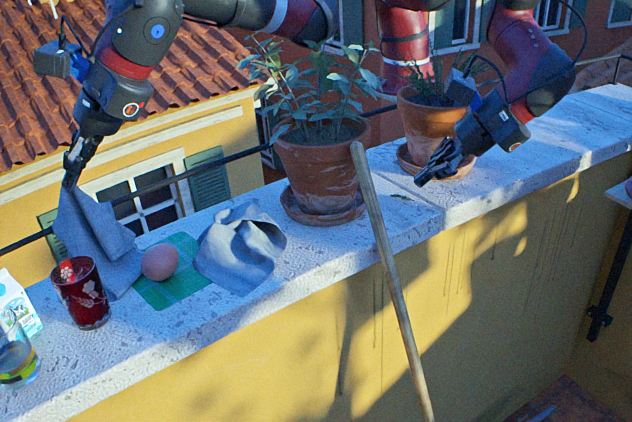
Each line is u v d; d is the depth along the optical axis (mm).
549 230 1341
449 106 1013
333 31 921
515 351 1658
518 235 1259
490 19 785
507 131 831
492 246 1216
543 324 1675
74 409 740
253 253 886
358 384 1213
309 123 969
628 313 1709
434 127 998
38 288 891
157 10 577
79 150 695
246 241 892
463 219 1045
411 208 1005
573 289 1668
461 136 876
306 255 909
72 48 638
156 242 965
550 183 1165
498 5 760
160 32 601
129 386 784
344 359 1123
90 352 769
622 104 1442
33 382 731
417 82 942
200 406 940
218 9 751
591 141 1234
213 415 975
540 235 1326
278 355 989
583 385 2049
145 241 970
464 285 1241
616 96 1493
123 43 595
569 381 2084
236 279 869
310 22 865
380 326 1132
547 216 1292
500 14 767
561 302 1666
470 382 1581
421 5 1115
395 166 1133
